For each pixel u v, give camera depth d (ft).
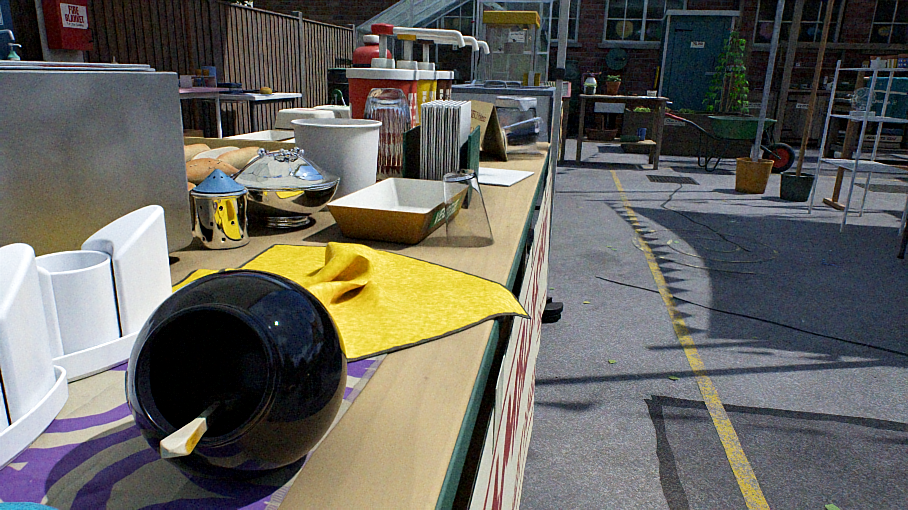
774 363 7.158
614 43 33.652
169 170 1.705
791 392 6.499
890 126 32.322
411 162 2.823
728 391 6.480
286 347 0.782
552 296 9.115
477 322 1.443
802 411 6.129
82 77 1.376
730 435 5.667
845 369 7.061
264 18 21.201
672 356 7.259
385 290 1.625
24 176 1.248
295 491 0.855
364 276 1.592
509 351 1.622
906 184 20.547
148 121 1.604
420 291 1.625
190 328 0.956
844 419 6.002
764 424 5.873
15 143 1.222
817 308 8.953
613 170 21.655
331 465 0.913
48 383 0.994
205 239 1.953
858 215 15.429
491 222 2.438
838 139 31.621
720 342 7.688
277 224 2.255
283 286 0.848
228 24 18.996
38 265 1.158
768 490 4.925
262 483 0.862
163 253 1.265
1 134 1.190
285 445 0.795
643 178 20.147
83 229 1.414
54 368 1.054
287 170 2.164
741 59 28.693
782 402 6.290
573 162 23.404
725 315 8.579
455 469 0.963
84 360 1.119
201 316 0.961
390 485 0.873
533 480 4.962
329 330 0.857
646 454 5.350
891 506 4.781
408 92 3.535
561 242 12.091
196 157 3.109
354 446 0.961
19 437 0.894
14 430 0.882
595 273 10.244
